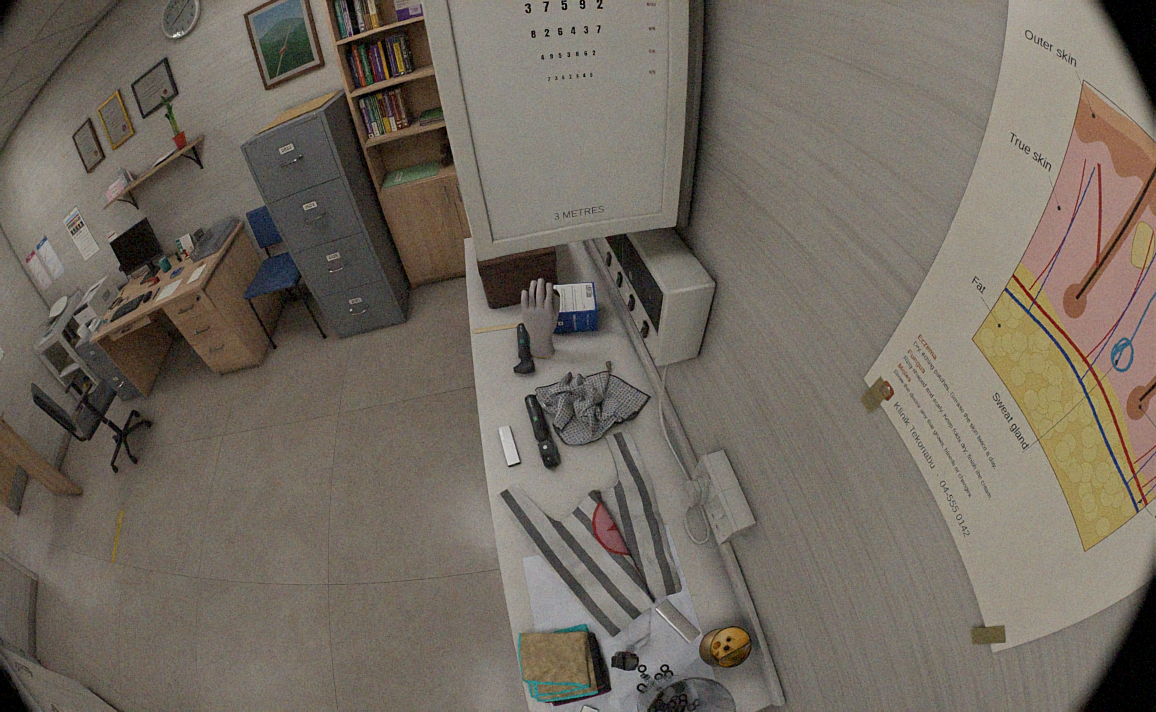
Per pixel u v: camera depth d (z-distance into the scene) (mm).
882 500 282
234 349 2030
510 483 833
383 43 1561
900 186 215
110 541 1247
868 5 162
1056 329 99
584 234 493
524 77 341
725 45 364
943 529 200
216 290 1813
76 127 992
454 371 2046
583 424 911
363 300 2137
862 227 270
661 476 813
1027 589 94
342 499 1586
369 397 1972
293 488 1621
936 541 206
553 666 540
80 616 778
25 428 1170
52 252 1403
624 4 297
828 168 289
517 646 600
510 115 369
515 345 1099
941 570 193
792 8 240
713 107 442
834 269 320
